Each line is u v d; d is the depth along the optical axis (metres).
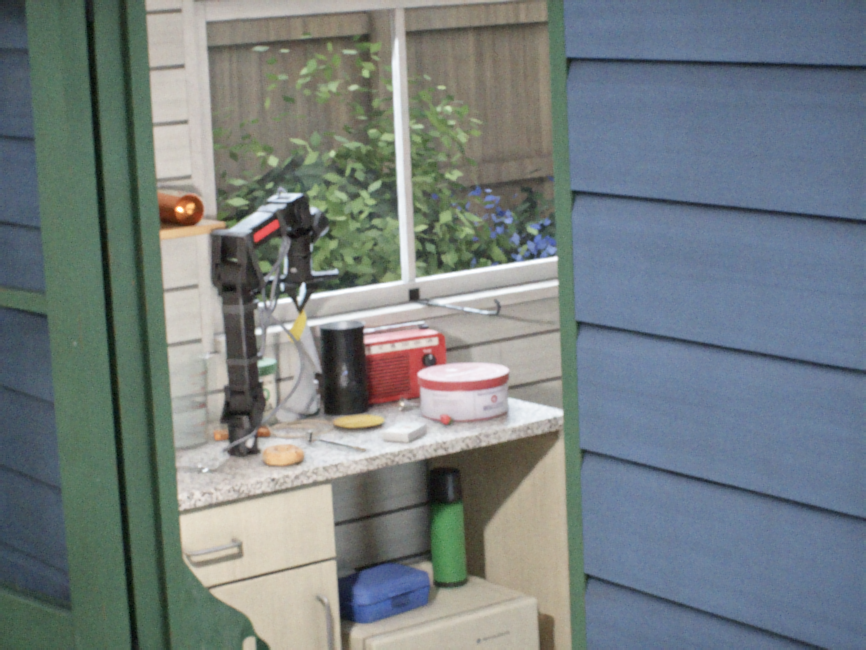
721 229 1.799
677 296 1.854
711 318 1.823
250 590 4.229
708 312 1.825
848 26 1.649
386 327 4.884
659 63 1.840
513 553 4.880
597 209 1.928
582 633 2.028
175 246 4.648
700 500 1.867
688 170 1.821
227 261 4.352
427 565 4.970
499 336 5.207
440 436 4.488
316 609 4.329
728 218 1.794
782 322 1.754
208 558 4.163
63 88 2.639
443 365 4.776
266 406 4.651
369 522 5.038
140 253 2.732
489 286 5.222
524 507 4.823
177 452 4.447
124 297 2.732
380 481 5.044
